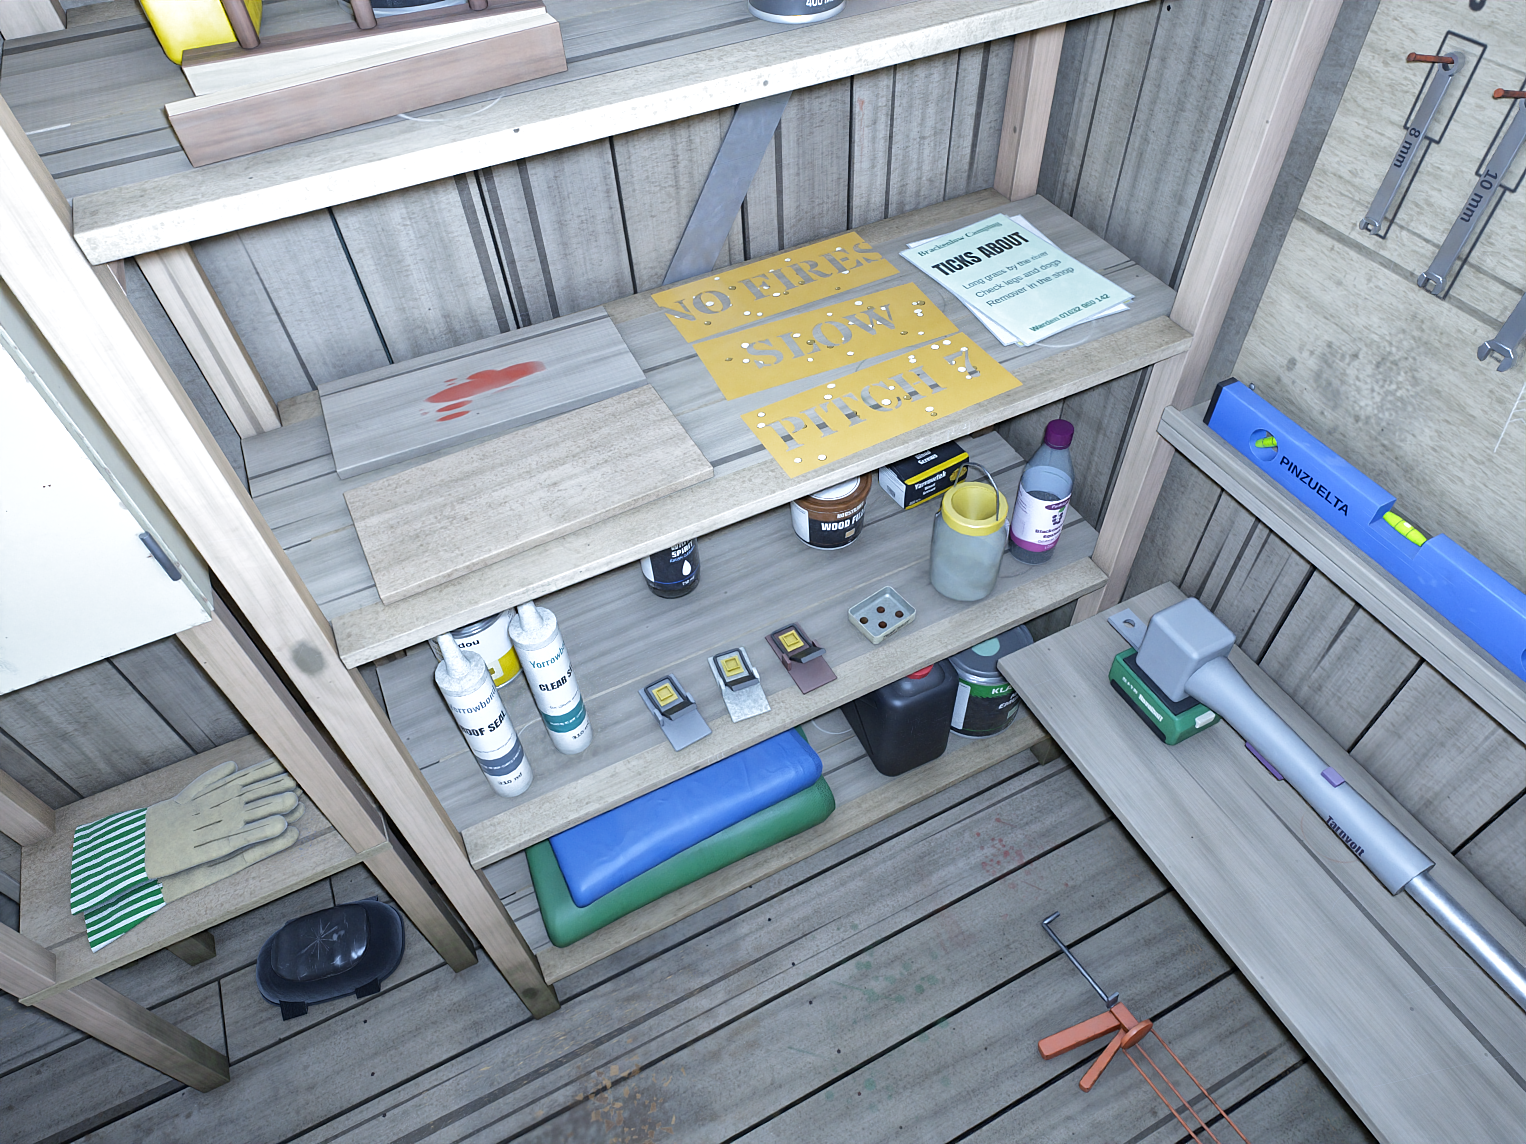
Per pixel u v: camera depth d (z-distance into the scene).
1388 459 0.896
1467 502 0.841
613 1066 1.366
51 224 0.477
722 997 1.423
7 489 0.659
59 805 1.200
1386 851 0.889
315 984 1.410
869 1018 1.398
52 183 0.490
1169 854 1.023
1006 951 1.453
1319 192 0.862
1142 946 1.450
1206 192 0.996
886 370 0.966
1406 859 0.878
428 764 1.125
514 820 1.074
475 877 1.067
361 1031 1.409
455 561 0.802
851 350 0.990
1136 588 1.348
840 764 1.534
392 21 0.610
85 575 0.728
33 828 1.150
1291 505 0.916
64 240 0.485
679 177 1.007
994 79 1.103
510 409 0.929
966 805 1.611
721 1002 1.419
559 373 0.963
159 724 1.187
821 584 1.283
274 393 0.968
